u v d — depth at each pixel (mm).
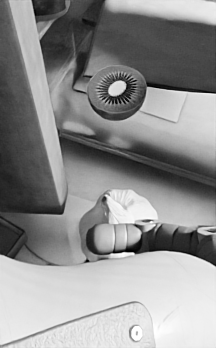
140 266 100
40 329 76
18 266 86
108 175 768
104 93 314
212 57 389
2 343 70
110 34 391
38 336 74
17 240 443
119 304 88
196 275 106
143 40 392
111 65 366
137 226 195
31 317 76
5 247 453
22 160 214
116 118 312
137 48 383
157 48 387
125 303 88
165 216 730
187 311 97
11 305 75
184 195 761
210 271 112
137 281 95
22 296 78
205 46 398
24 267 87
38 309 78
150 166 791
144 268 100
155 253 109
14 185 238
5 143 200
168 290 97
